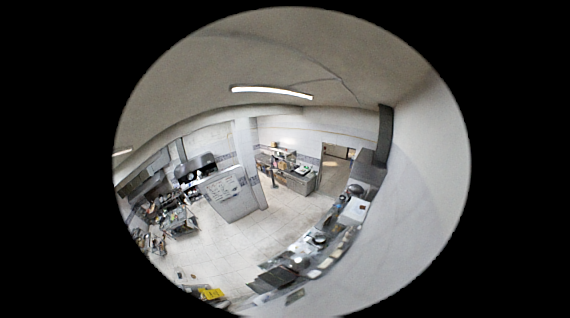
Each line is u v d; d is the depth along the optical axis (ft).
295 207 10.260
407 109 0.745
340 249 1.896
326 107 7.361
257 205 9.671
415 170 0.731
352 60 0.442
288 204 10.707
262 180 15.131
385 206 1.758
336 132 7.919
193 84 0.520
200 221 6.340
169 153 5.139
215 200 6.087
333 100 4.838
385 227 0.984
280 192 12.629
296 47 0.378
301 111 9.014
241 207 8.307
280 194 12.281
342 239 2.446
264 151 17.091
